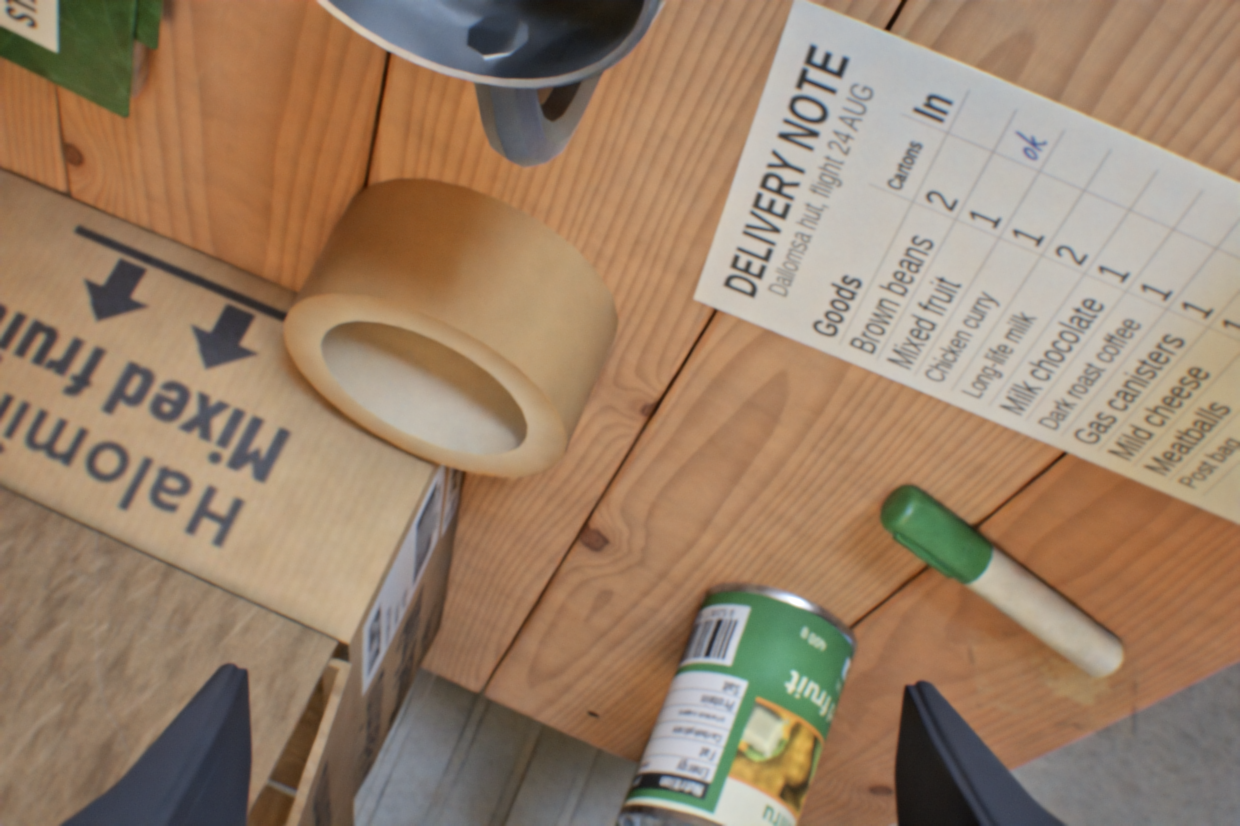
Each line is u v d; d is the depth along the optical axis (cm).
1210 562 53.5
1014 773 164.9
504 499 71.0
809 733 66.6
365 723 70.8
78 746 50.6
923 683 16.8
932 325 48.1
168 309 60.3
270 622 55.3
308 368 55.4
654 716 88.8
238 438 58.5
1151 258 41.7
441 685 222.4
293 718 53.2
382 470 58.9
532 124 30.4
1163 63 35.9
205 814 14.8
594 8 28.7
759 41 40.6
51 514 55.8
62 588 54.0
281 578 56.5
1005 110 39.2
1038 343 46.8
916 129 41.1
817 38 39.6
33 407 57.7
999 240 43.5
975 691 70.0
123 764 50.6
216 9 47.9
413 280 49.5
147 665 53.1
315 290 51.0
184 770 14.4
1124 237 41.4
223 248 60.9
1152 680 62.8
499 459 55.9
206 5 47.9
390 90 48.3
